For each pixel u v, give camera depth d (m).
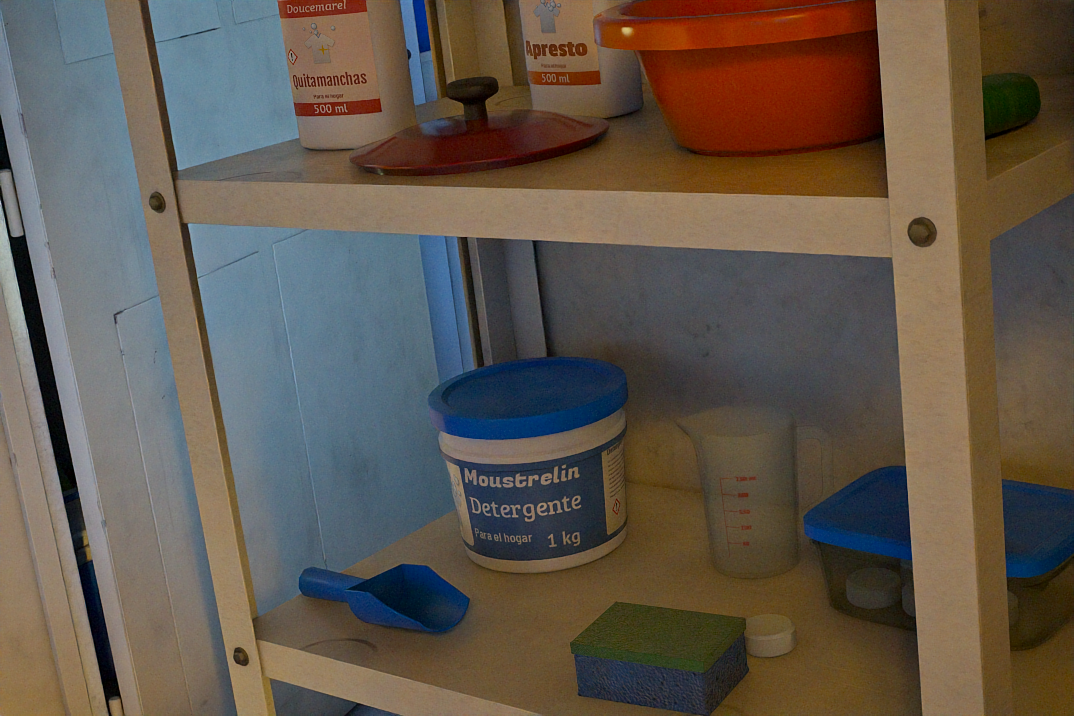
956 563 0.865
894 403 1.304
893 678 1.081
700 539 1.333
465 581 1.310
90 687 2.458
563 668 1.150
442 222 1.020
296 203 1.094
